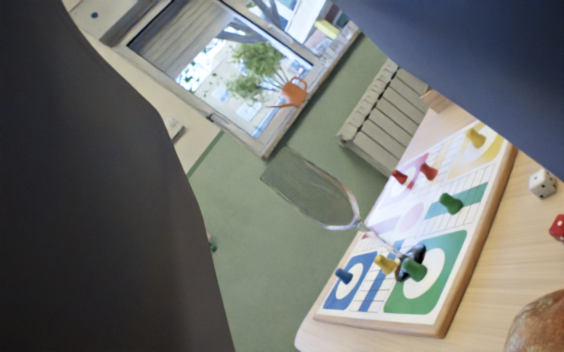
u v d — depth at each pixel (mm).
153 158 68
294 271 1887
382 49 87
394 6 53
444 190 545
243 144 2053
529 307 222
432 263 450
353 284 624
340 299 630
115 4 1945
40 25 56
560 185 342
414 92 2106
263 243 1879
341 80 2158
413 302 431
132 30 2041
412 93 2101
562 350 176
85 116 56
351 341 528
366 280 589
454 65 51
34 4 56
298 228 1934
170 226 57
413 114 2074
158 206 57
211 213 1850
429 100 813
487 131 532
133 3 1970
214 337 56
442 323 363
